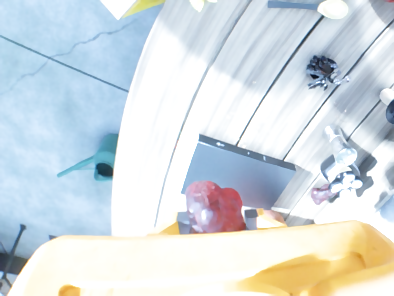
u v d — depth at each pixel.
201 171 0.360
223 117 0.353
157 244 0.078
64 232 0.712
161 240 0.082
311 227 0.140
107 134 0.724
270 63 0.343
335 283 0.083
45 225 0.590
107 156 0.665
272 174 0.458
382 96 0.480
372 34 0.402
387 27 0.410
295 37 0.338
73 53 0.441
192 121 0.323
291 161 0.498
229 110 0.353
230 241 0.103
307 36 0.351
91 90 0.575
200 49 0.266
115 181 0.278
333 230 0.143
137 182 0.310
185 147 0.340
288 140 0.459
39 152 0.466
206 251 0.089
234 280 0.082
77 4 0.359
